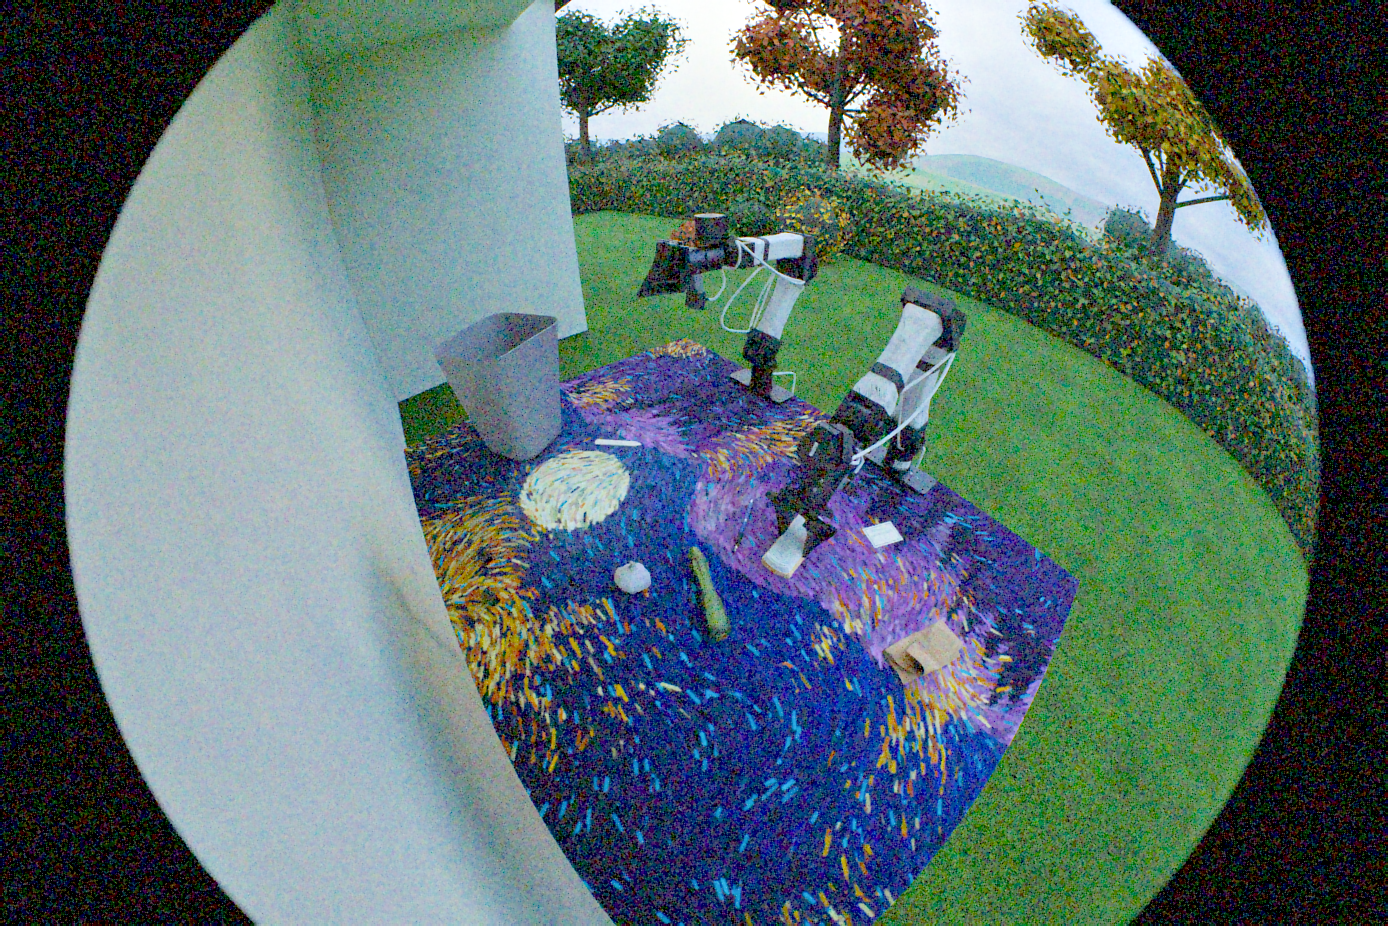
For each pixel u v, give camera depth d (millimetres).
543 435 933
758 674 573
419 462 953
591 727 513
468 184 2387
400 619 884
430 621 1145
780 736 502
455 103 1948
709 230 748
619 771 468
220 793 114
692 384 1195
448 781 588
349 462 1040
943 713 499
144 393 183
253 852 100
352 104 1482
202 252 320
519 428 850
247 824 121
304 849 168
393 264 2363
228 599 279
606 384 1206
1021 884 671
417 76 1645
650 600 673
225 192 378
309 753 285
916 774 438
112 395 116
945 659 554
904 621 623
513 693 544
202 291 334
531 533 782
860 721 508
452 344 821
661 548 755
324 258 1470
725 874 365
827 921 304
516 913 410
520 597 673
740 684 563
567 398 1154
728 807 432
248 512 396
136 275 132
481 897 375
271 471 514
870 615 637
